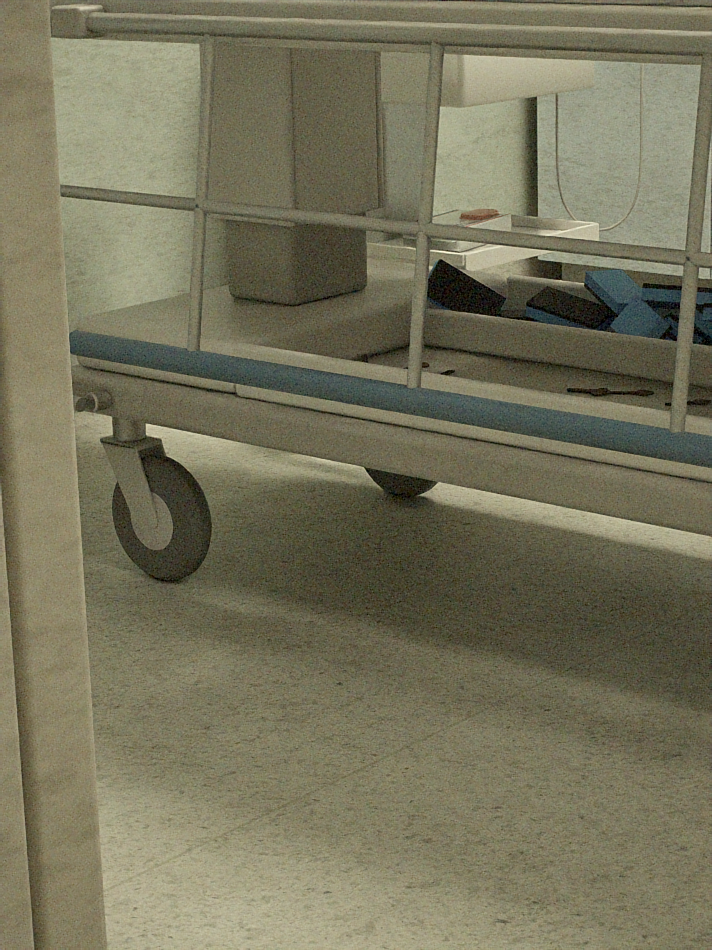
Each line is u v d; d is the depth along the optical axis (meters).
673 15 2.004
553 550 2.875
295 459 3.352
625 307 2.745
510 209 4.393
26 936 0.406
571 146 4.269
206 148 2.369
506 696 2.376
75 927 0.418
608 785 2.140
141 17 2.409
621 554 2.851
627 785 2.139
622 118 4.179
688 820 2.057
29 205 0.382
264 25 2.290
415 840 2.031
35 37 0.377
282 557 2.877
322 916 1.888
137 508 2.775
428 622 2.615
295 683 2.431
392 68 3.472
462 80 3.394
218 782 2.172
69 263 3.535
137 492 2.768
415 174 3.746
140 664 2.502
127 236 3.622
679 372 2.001
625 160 4.195
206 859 2.003
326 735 2.282
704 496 2.171
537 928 1.856
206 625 2.625
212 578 2.799
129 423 2.764
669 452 2.006
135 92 3.586
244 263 2.816
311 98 2.719
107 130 3.553
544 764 2.194
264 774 2.188
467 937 1.844
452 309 2.823
